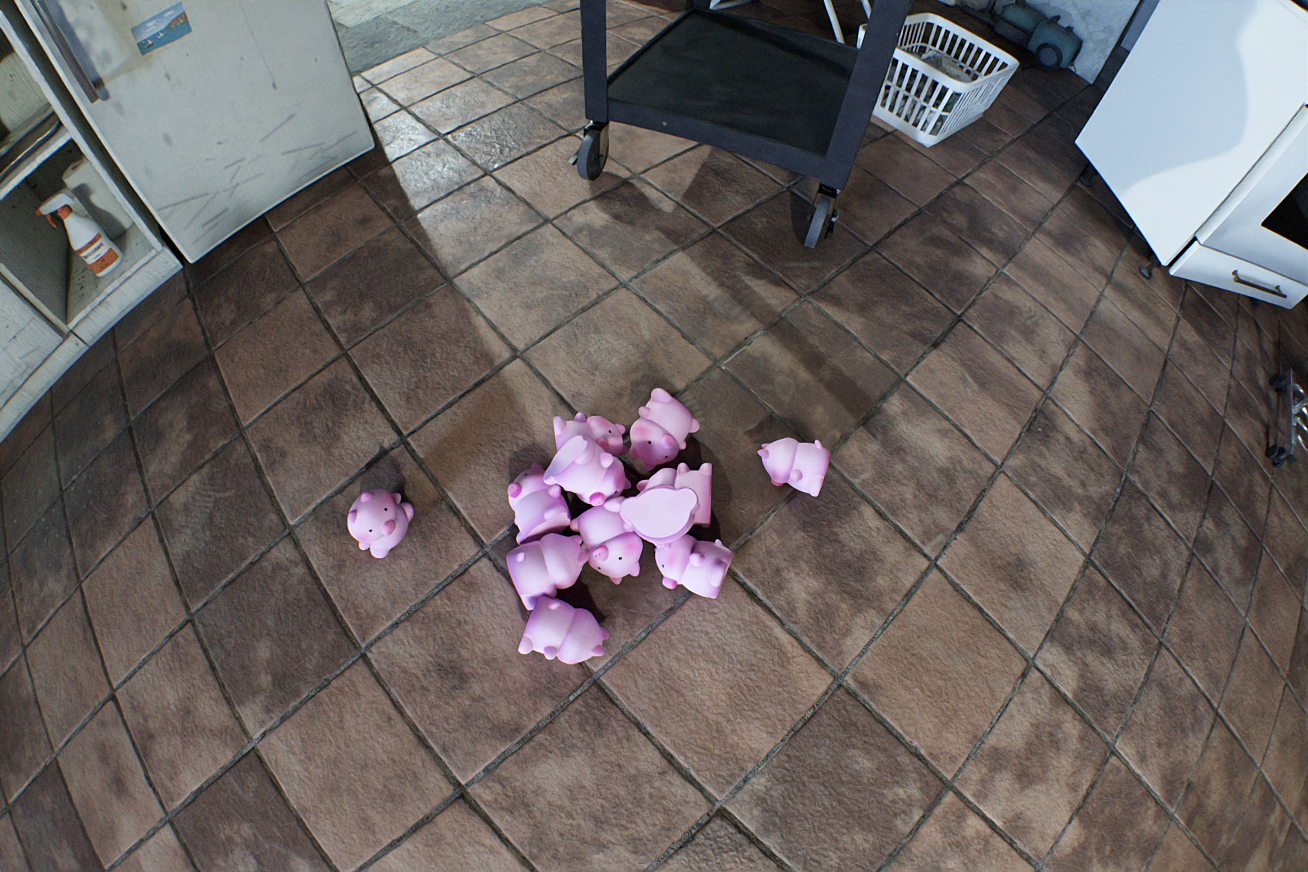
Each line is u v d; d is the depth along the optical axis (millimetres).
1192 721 683
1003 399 958
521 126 1237
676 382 920
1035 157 1407
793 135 964
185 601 688
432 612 728
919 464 883
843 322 1005
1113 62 2228
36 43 411
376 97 1313
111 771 531
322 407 858
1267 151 674
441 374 900
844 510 838
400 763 631
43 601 628
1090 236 1248
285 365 891
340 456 821
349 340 921
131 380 855
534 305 975
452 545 774
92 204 785
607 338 951
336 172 1146
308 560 745
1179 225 1006
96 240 768
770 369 945
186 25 580
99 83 515
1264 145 676
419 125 1238
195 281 978
